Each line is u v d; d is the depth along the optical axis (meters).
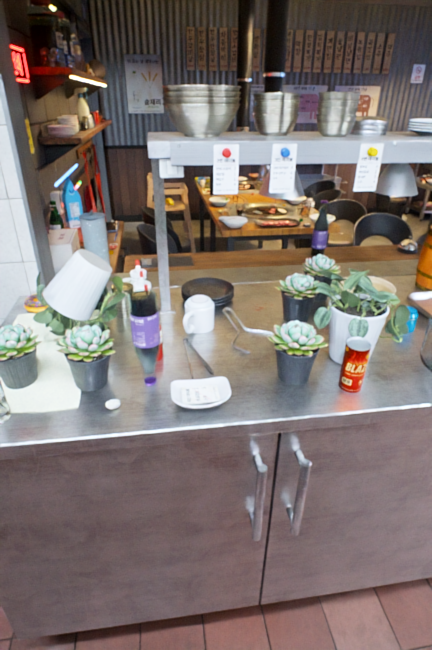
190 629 1.295
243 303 1.328
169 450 0.864
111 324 1.202
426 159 1.018
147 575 1.078
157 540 1.010
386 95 5.160
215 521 1.005
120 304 1.208
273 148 0.955
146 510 0.948
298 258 1.700
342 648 1.251
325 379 0.973
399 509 1.092
